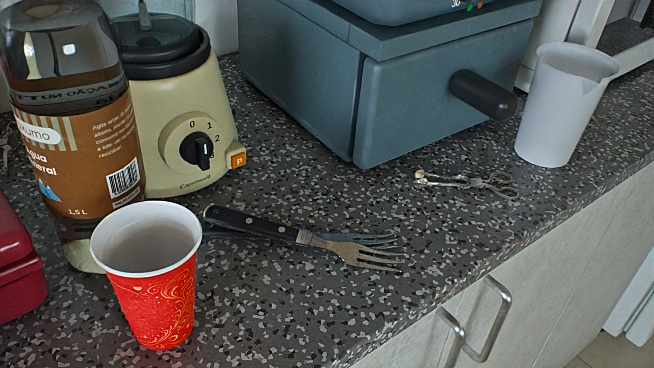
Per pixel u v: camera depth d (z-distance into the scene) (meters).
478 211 0.620
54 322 0.471
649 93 0.868
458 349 0.583
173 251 0.458
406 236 0.581
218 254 0.544
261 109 0.760
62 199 0.450
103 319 0.477
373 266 0.540
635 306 1.446
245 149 0.628
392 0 0.520
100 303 0.490
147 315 0.417
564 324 1.090
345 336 0.478
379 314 0.499
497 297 0.703
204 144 0.548
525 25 0.669
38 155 0.427
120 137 0.440
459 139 0.732
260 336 0.473
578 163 0.705
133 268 0.455
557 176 0.681
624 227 0.952
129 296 0.403
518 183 0.665
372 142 0.614
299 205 0.609
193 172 0.592
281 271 0.532
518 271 0.699
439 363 0.701
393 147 0.644
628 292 1.446
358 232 0.581
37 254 0.446
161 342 0.446
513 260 0.661
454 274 0.543
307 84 0.669
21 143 0.666
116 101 0.422
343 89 0.611
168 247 0.456
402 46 0.556
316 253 0.554
